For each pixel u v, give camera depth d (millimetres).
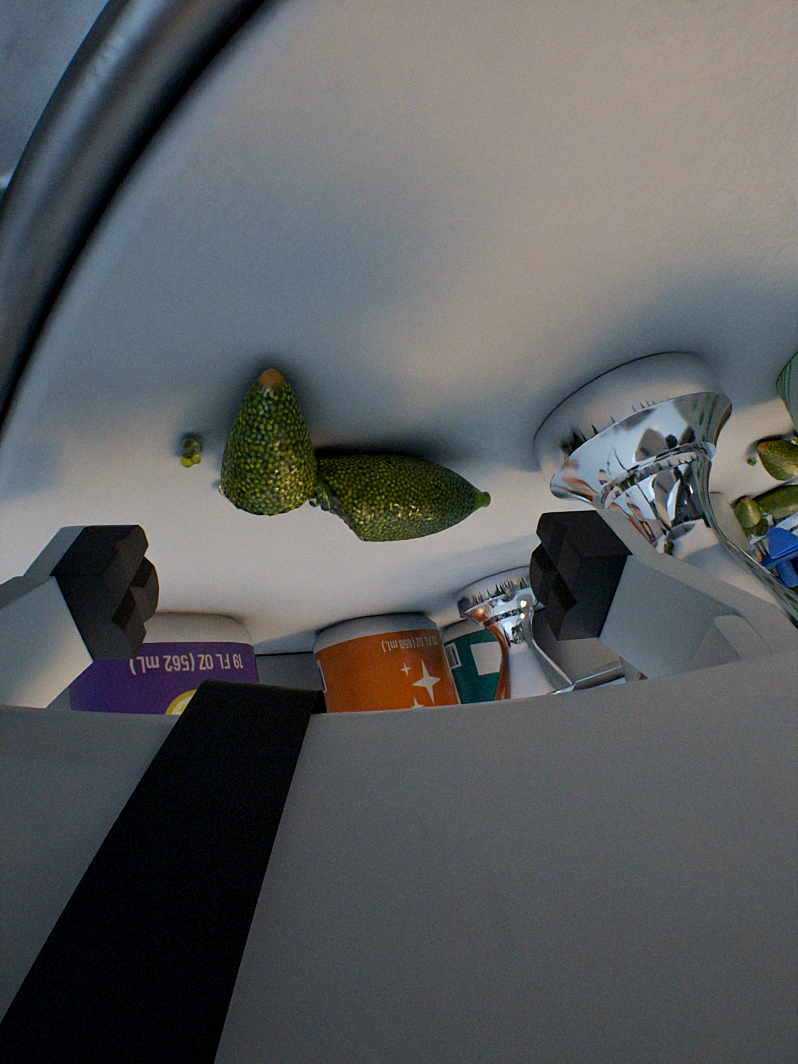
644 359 107
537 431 131
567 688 261
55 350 63
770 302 95
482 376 101
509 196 60
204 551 145
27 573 62
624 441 111
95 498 101
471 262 71
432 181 56
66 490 94
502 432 126
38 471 85
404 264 69
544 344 95
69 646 66
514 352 96
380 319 78
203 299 64
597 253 74
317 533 156
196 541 137
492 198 60
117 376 71
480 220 64
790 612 90
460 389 104
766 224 71
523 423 125
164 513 117
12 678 56
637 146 54
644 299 88
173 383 78
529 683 262
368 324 79
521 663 273
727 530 366
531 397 114
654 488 114
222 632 203
